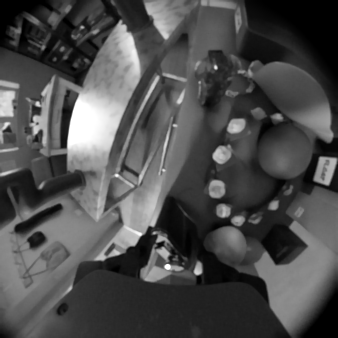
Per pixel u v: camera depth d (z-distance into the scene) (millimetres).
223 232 113
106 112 239
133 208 1279
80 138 317
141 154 979
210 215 144
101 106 237
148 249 73
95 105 242
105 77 191
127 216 1385
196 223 159
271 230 92
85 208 479
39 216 683
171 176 148
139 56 135
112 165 348
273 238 80
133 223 1393
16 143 527
